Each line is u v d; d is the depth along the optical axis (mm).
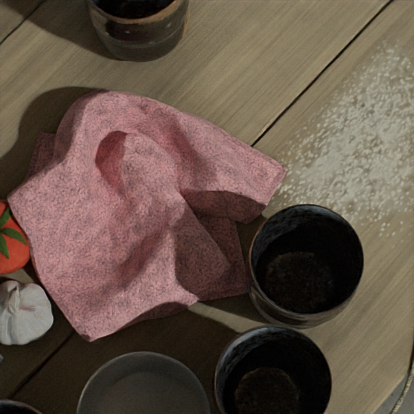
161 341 805
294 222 766
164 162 826
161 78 866
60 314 810
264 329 712
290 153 849
